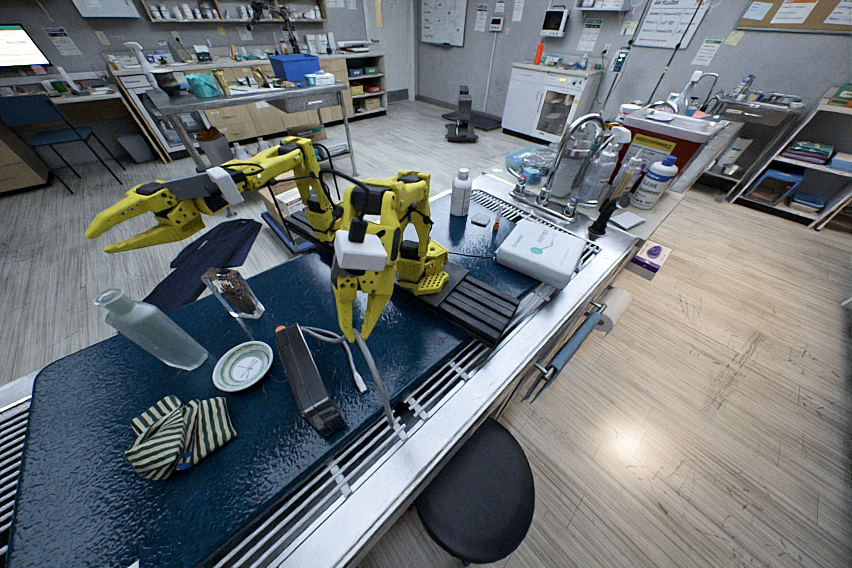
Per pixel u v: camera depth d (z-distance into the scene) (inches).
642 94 128.15
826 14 87.20
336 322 22.29
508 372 20.68
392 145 154.47
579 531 40.86
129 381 18.52
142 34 120.98
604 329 48.40
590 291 26.69
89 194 109.42
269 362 18.70
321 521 14.93
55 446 15.75
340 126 177.38
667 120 36.31
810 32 90.80
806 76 95.10
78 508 13.84
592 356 61.73
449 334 21.65
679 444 49.38
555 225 35.21
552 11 132.52
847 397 56.06
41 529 13.27
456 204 32.86
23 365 57.85
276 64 98.96
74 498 14.12
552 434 50.18
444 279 22.71
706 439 50.04
